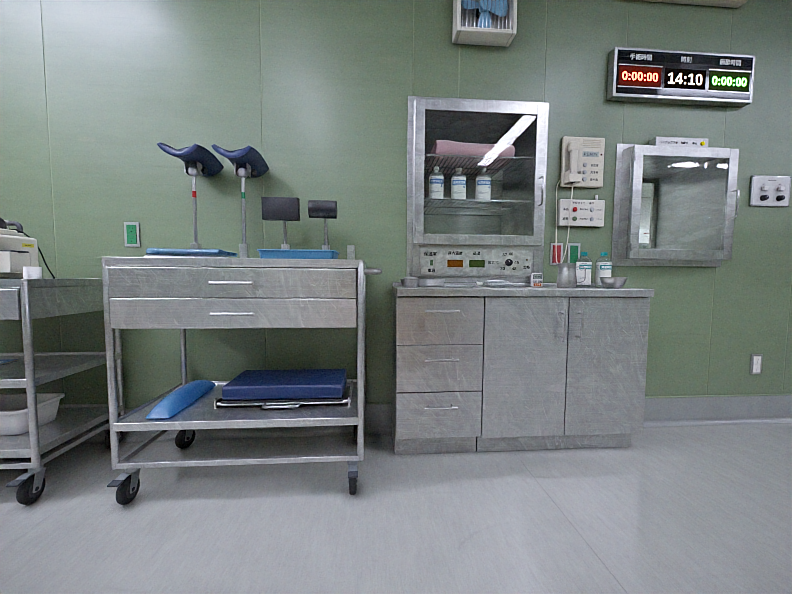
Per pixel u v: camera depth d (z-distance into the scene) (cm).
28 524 116.4
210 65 168.4
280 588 93.3
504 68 179.5
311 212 151.0
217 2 166.8
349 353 183.1
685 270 194.9
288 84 171.8
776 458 162.8
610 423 163.8
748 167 193.7
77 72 164.0
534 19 179.1
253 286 124.3
